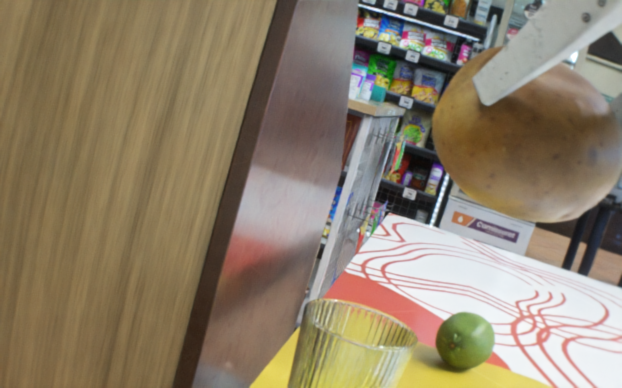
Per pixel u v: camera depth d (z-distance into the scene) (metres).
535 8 3.967
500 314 1.015
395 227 1.431
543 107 0.277
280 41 0.594
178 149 0.626
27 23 0.654
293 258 0.901
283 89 0.628
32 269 0.678
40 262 0.675
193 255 0.632
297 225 0.862
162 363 0.652
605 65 7.822
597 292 1.364
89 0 0.634
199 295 0.635
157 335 0.650
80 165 0.652
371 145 2.662
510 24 4.598
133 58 0.628
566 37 0.249
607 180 0.288
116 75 0.634
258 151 0.617
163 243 0.638
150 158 0.633
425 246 1.335
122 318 0.657
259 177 0.645
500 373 0.773
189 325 0.641
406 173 4.488
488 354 0.736
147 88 0.628
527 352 0.872
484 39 4.313
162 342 0.649
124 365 0.663
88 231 0.657
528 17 3.984
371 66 4.503
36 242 0.674
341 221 2.470
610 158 0.283
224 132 0.614
